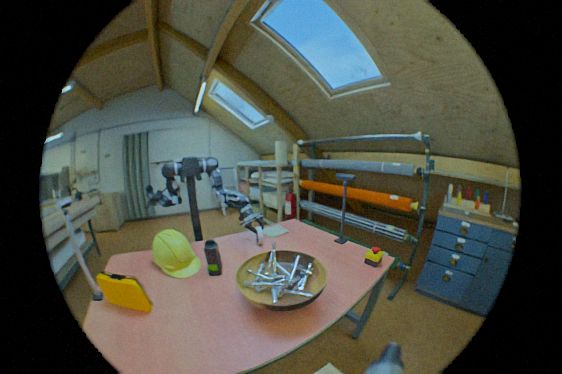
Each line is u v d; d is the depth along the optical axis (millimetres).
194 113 3469
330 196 4863
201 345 290
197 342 297
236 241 971
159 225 2945
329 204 4482
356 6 498
